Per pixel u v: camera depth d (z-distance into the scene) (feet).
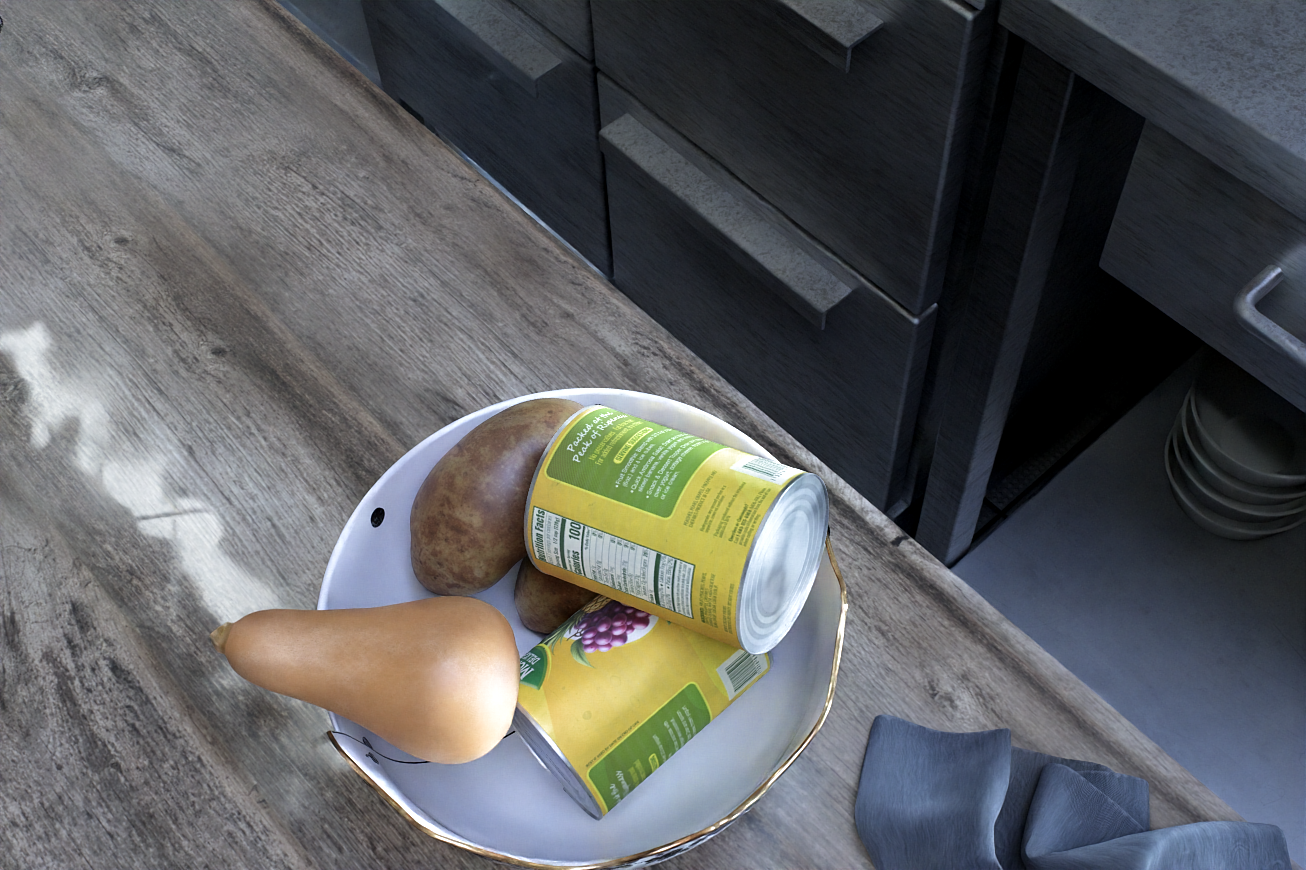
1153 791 2.240
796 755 1.965
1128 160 4.174
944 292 3.934
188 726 2.352
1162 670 4.573
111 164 3.017
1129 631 4.647
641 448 1.995
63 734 2.353
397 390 2.689
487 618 1.975
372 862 2.224
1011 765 2.264
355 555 2.203
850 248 3.943
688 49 3.978
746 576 1.872
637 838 2.154
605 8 4.188
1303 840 4.276
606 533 1.966
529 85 4.590
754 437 2.607
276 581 2.487
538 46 4.622
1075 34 2.868
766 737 2.209
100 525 2.558
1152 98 2.813
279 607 2.460
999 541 4.835
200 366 2.734
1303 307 2.887
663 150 4.366
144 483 2.601
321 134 3.041
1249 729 4.461
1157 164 2.961
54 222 2.937
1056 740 2.289
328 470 2.602
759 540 1.882
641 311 2.766
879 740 2.264
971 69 3.209
